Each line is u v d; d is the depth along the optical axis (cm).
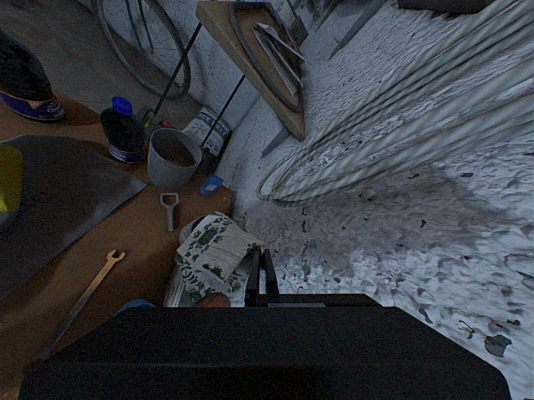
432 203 12.5
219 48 118.6
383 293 12.4
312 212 22.7
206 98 154.9
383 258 13.4
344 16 55.5
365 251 14.8
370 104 15.8
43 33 86.1
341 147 24.3
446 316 9.5
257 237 31.0
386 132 19.1
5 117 22.2
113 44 98.8
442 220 11.6
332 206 20.1
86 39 101.8
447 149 9.3
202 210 40.8
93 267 23.7
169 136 30.2
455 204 11.4
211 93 149.9
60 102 27.2
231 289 22.6
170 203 35.4
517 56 12.6
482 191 10.7
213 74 135.3
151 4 80.4
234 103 155.5
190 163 37.2
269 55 34.6
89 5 106.9
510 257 8.7
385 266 13.0
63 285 21.1
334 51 44.1
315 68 52.6
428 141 9.2
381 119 20.8
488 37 10.7
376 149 10.4
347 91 30.4
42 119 23.7
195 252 14.5
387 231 14.0
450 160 12.9
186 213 37.4
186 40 117.1
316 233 20.2
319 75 46.7
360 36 37.5
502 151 10.9
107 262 24.7
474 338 8.4
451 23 18.9
